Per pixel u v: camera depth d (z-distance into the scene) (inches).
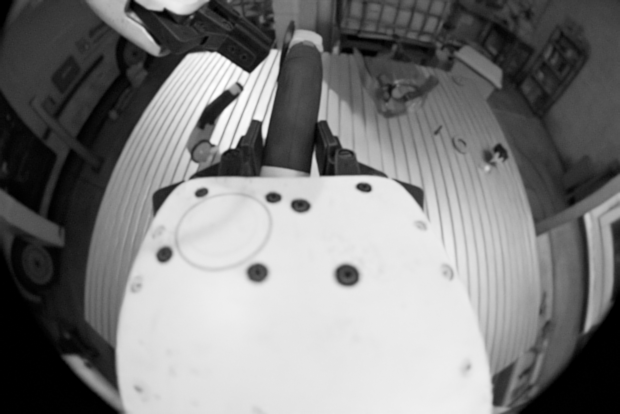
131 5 2.76
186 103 24.90
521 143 63.04
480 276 12.99
